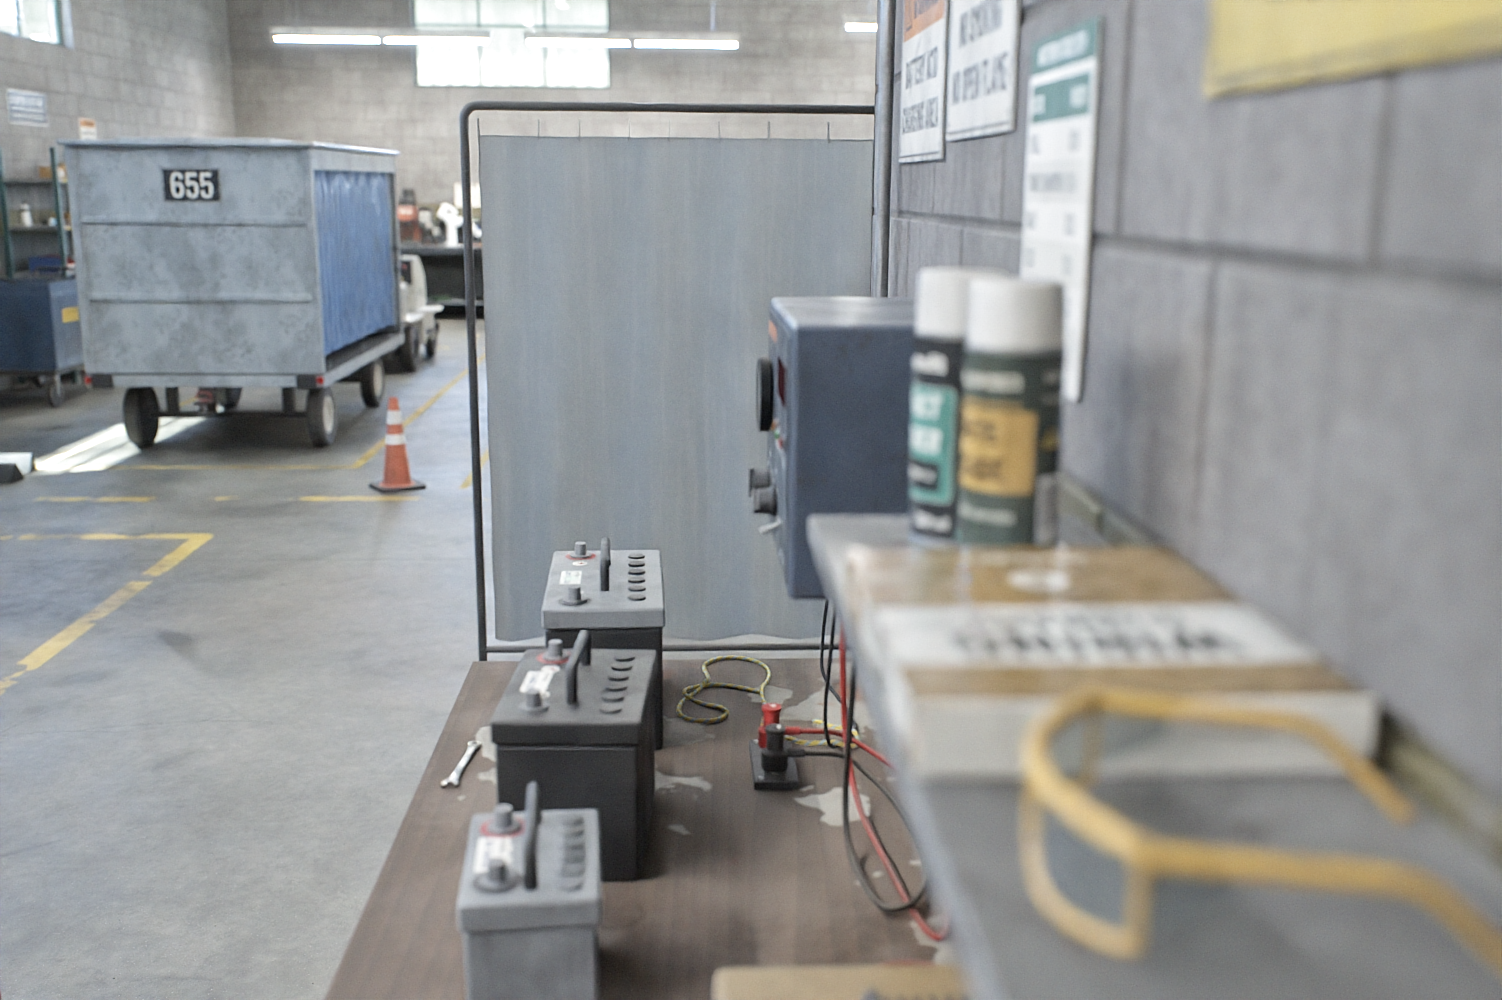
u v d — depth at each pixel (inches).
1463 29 22.80
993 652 27.61
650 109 161.03
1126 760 25.24
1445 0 23.33
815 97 694.91
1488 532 22.50
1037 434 36.71
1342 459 27.48
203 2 640.41
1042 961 19.17
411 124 687.85
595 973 51.70
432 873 65.41
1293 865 18.22
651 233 165.31
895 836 69.53
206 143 321.80
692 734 82.24
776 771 75.25
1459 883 21.43
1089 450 44.69
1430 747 24.62
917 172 77.20
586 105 160.53
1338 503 27.65
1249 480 31.98
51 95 485.63
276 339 333.98
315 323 332.94
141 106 566.53
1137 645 28.11
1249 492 31.99
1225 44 32.78
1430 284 24.56
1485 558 22.58
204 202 326.37
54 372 407.92
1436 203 24.04
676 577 173.52
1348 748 23.52
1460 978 18.84
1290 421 29.82
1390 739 25.76
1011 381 36.37
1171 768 25.32
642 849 65.89
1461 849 22.54
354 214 376.27
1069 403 47.01
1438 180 23.97
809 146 162.82
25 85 466.43
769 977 43.31
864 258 166.88
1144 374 39.36
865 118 698.31
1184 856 18.31
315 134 686.58
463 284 705.87
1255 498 31.65
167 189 325.33
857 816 71.70
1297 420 29.48
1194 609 30.55
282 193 326.85
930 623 29.42
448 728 82.84
